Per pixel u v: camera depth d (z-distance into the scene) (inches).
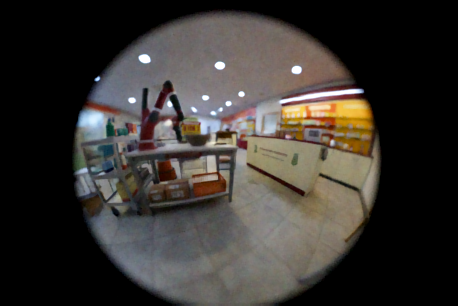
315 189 51.02
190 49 42.83
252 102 176.88
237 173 81.81
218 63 64.65
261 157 81.23
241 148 240.70
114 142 17.40
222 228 29.69
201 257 18.42
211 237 25.67
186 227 28.41
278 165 64.17
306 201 40.69
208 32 28.68
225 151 36.18
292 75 65.00
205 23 21.38
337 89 44.17
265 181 67.33
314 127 82.60
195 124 51.95
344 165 48.08
